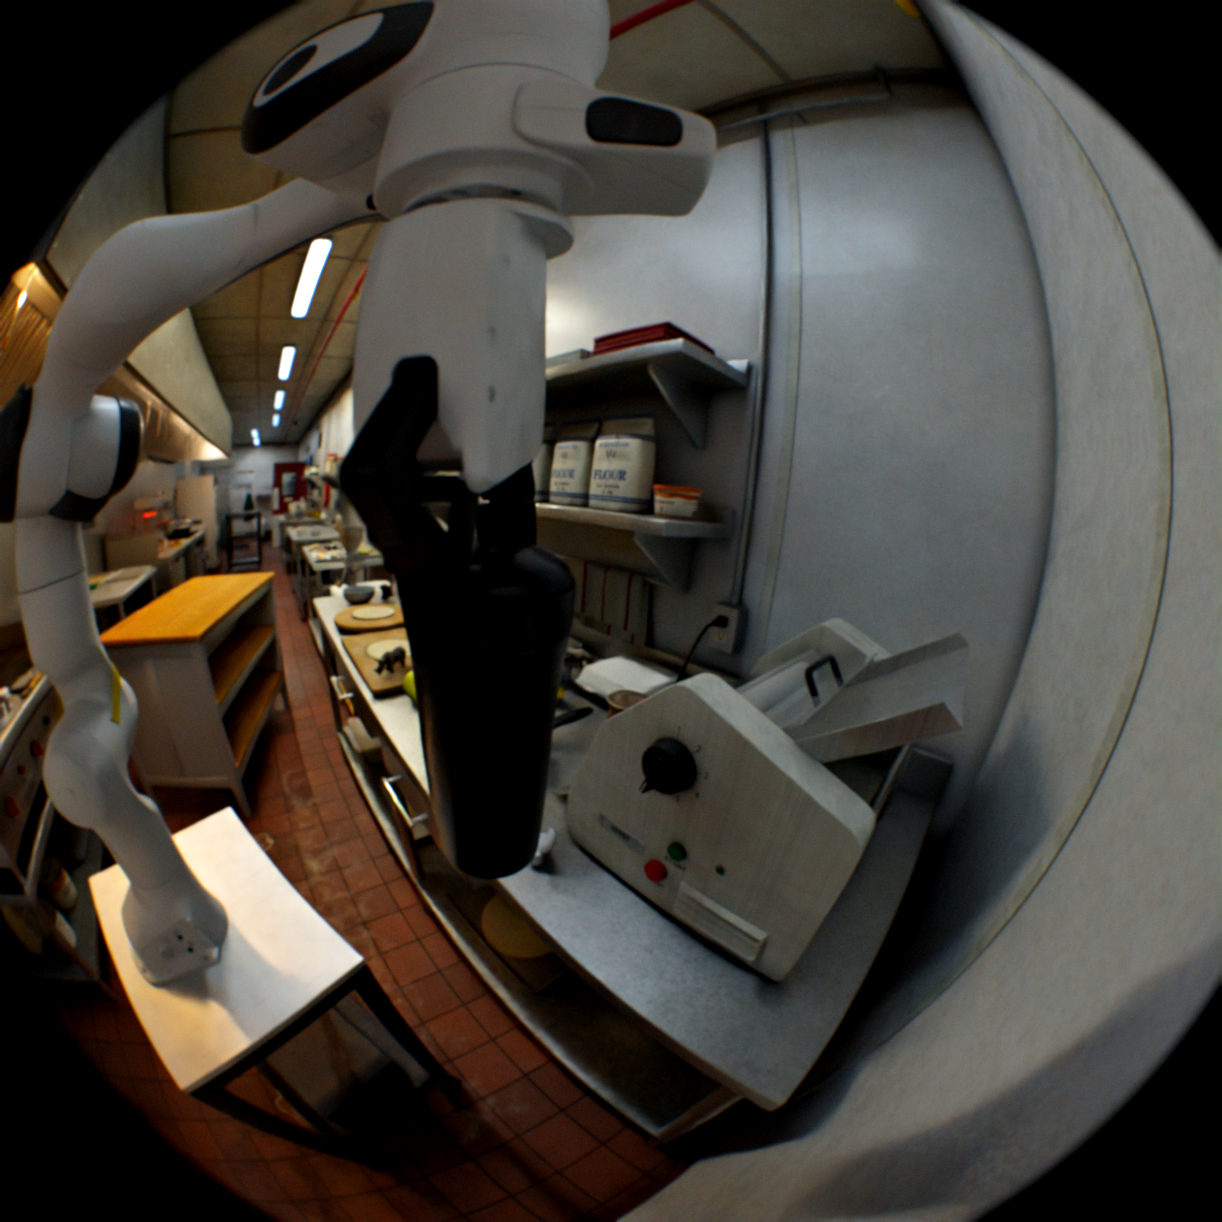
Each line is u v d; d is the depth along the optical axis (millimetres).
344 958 387
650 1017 349
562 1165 426
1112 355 177
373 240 1532
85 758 164
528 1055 779
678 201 120
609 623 1331
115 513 2088
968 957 240
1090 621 279
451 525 126
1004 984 146
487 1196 277
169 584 2503
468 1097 596
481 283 96
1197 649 79
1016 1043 80
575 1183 369
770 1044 304
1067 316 299
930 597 752
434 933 1153
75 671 188
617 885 556
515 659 170
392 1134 395
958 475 671
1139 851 83
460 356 104
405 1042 456
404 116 62
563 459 1217
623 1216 234
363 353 101
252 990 267
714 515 1081
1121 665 184
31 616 121
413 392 99
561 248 136
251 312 1938
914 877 788
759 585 1038
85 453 139
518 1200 285
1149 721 121
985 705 680
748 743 387
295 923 407
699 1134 539
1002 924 215
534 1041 830
